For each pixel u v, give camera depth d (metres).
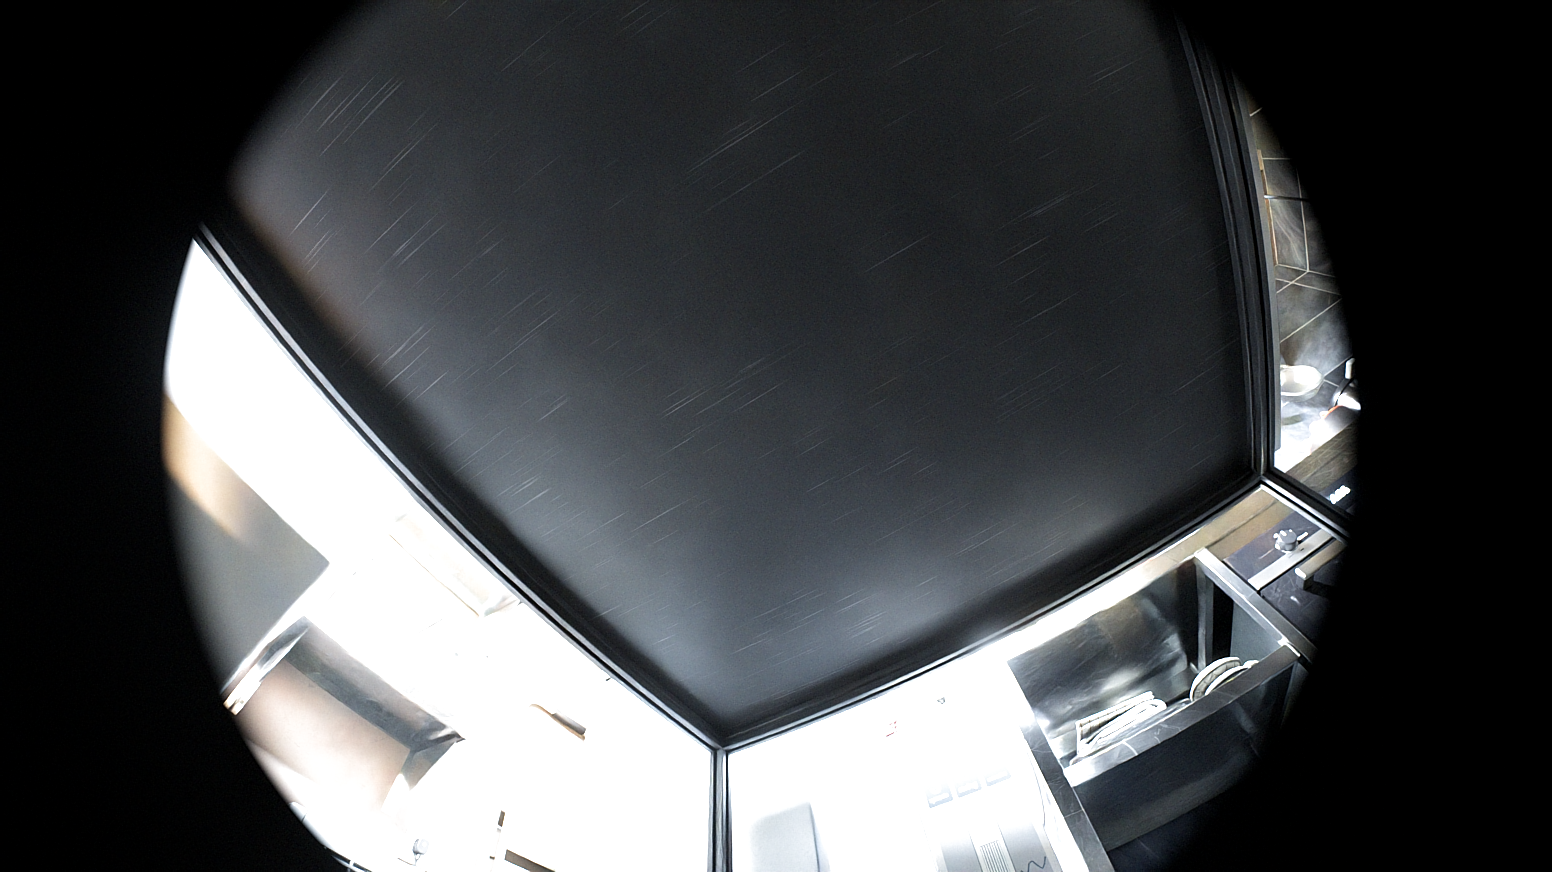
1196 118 0.514
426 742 1.095
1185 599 1.031
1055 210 0.569
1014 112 0.516
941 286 0.608
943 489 0.745
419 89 0.467
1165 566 0.929
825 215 0.564
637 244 0.567
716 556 0.776
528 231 0.550
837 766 1.091
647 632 0.845
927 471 0.729
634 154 0.522
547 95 0.486
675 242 0.569
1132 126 0.522
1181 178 0.550
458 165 0.509
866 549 0.788
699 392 0.654
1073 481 0.757
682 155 0.526
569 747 1.538
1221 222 0.577
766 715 0.974
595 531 0.743
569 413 0.656
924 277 0.602
